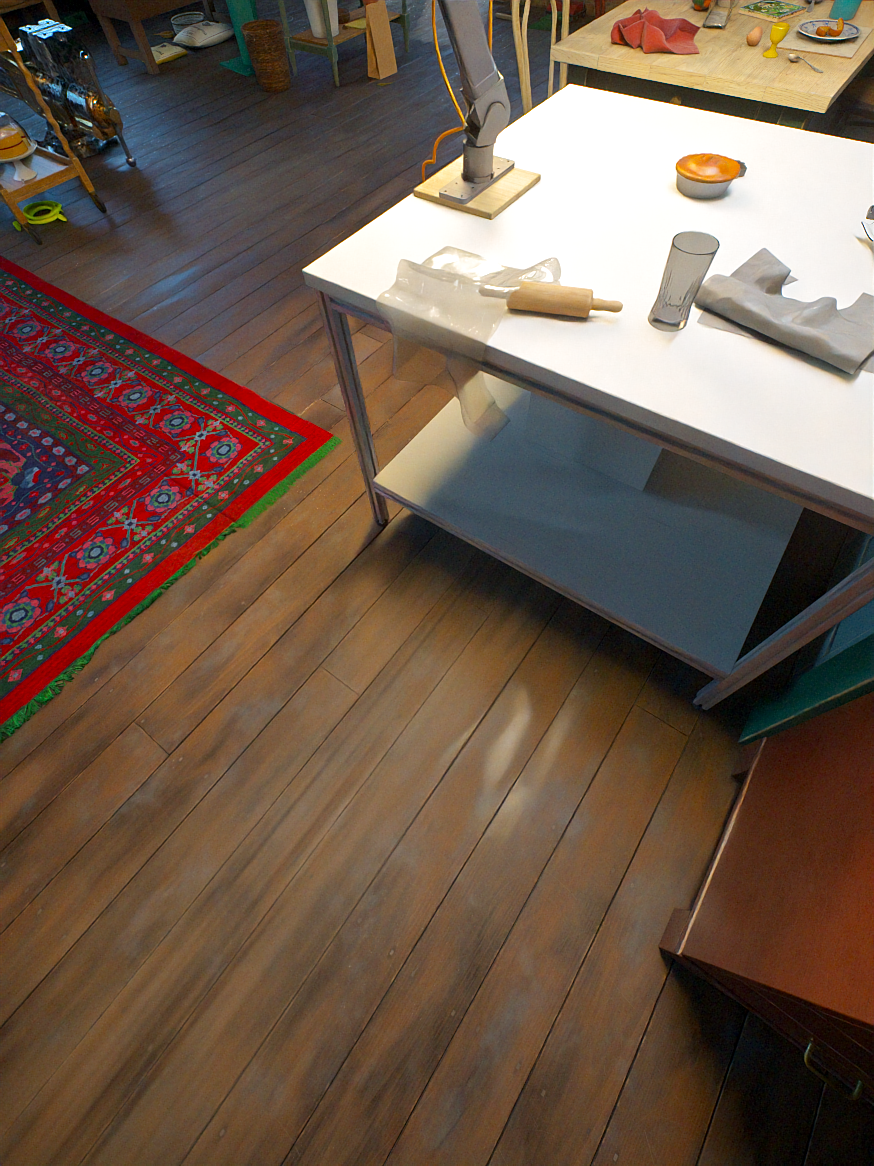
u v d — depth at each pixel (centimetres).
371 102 340.4
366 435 130.8
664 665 136.5
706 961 86.6
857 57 148.8
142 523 165.4
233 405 192.5
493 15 427.0
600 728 128.6
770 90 141.0
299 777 124.9
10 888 114.9
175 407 192.9
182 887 113.9
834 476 65.9
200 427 187.0
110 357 209.5
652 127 120.8
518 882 112.4
